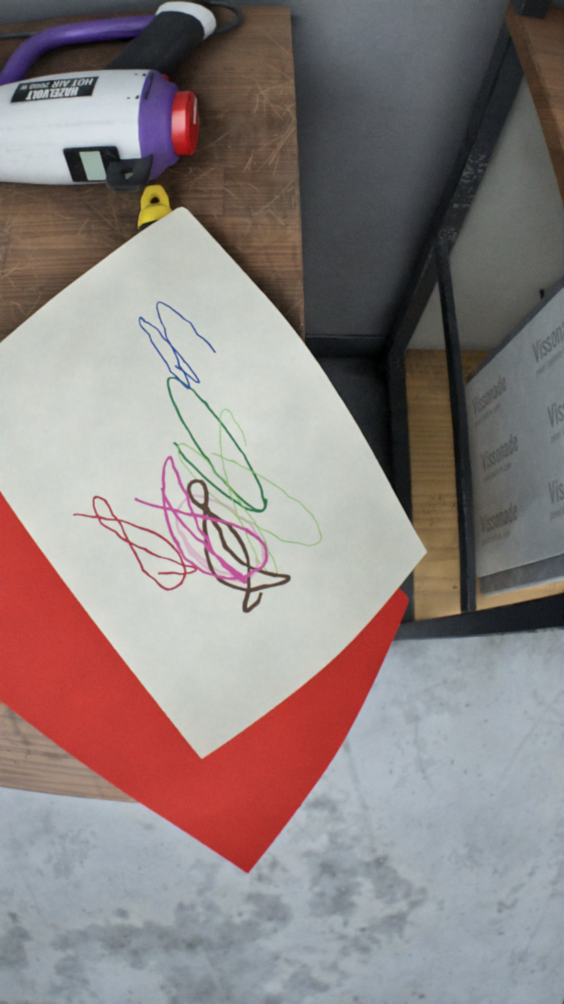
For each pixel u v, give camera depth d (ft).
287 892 3.557
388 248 3.353
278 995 3.298
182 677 1.326
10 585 1.380
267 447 1.447
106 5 1.958
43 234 1.664
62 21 1.930
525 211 2.782
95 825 3.744
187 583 1.385
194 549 1.405
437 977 3.266
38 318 1.530
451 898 3.465
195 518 1.421
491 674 3.932
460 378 2.711
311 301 3.923
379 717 3.896
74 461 1.438
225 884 3.593
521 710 3.842
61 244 1.652
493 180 2.602
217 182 1.687
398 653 4.015
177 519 1.422
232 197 1.670
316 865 3.609
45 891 3.593
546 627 1.678
